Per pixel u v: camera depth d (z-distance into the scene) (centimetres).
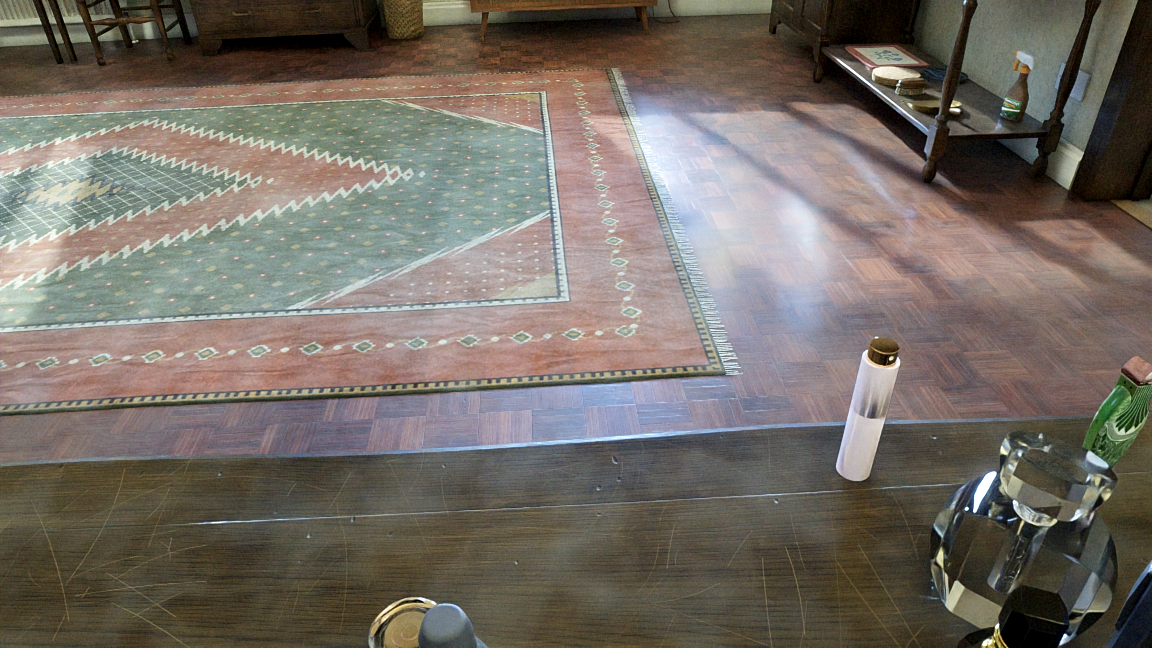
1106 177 242.6
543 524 44.0
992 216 239.8
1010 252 220.5
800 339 187.1
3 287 216.0
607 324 193.5
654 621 38.5
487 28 460.9
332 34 458.5
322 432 162.9
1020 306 197.0
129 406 171.0
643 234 233.5
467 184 267.6
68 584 41.0
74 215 254.7
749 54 400.4
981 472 46.5
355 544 43.0
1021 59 255.2
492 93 352.8
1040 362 177.2
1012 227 233.4
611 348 184.9
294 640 38.0
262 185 271.4
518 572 41.2
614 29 451.5
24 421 167.7
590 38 435.0
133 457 49.5
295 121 327.4
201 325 197.3
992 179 263.2
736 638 37.6
